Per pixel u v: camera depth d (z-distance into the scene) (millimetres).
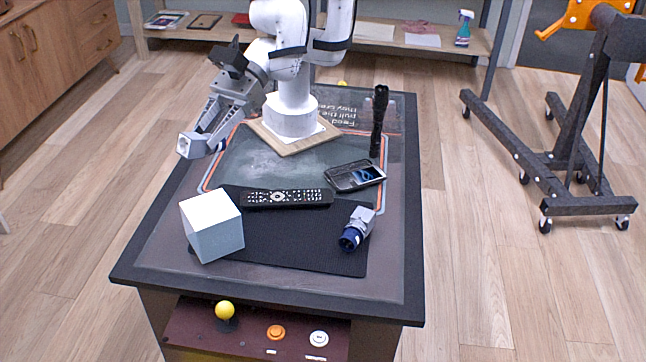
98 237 1800
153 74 2909
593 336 1507
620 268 1752
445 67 3123
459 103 2736
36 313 1508
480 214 1981
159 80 2846
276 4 910
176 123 2463
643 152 2422
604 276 1719
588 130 2571
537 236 1886
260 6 921
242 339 829
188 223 860
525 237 1880
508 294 1649
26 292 1573
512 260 1778
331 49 1016
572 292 1657
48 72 2151
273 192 1018
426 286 1672
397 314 817
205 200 886
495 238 1872
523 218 1970
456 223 1933
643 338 1495
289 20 909
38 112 2120
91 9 2423
